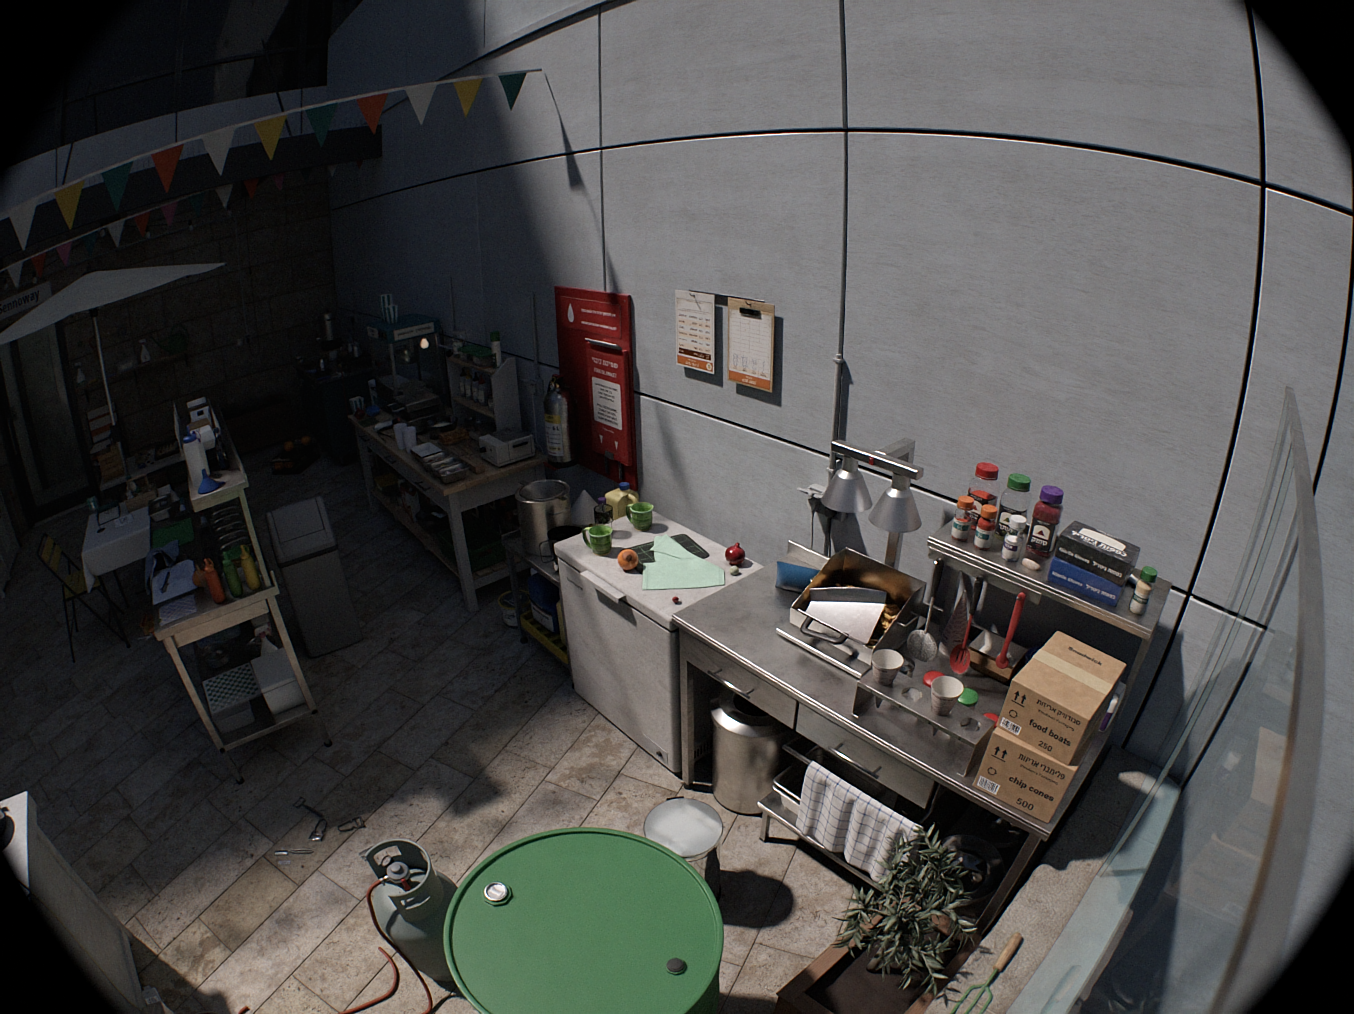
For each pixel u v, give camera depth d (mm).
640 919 1259
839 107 1888
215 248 5595
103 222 3577
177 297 5476
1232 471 1343
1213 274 1230
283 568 3111
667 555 2726
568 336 3413
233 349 6152
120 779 2317
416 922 1620
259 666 2684
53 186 3881
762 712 2672
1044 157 1474
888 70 1705
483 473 3629
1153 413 1491
